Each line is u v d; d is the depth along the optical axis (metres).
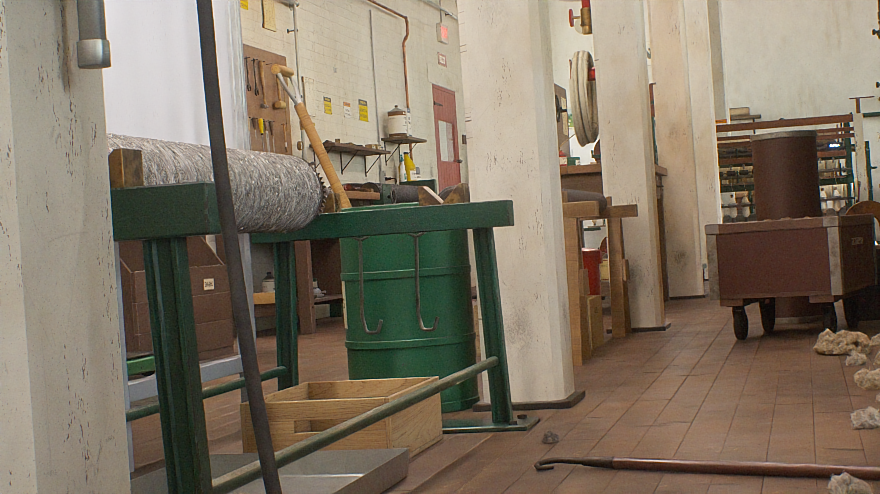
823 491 2.636
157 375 1.920
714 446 3.267
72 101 1.463
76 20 1.481
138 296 6.496
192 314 1.937
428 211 3.854
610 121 7.109
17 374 1.341
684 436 3.461
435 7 14.944
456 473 3.135
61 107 1.440
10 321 1.340
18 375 1.342
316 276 9.772
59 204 1.424
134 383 3.376
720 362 5.237
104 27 1.425
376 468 2.895
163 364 1.925
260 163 3.354
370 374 4.284
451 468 3.209
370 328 4.276
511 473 3.088
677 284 9.979
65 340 1.418
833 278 5.864
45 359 1.378
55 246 1.411
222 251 8.929
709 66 12.827
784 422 3.571
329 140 10.860
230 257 1.376
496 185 4.231
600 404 4.214
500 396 3.845
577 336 5.503
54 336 1.397
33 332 1.360
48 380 1.381
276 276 3.978
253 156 3.359
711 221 12.831
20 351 1.343
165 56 4.207
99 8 1.421
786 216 6.928
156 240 1.930
